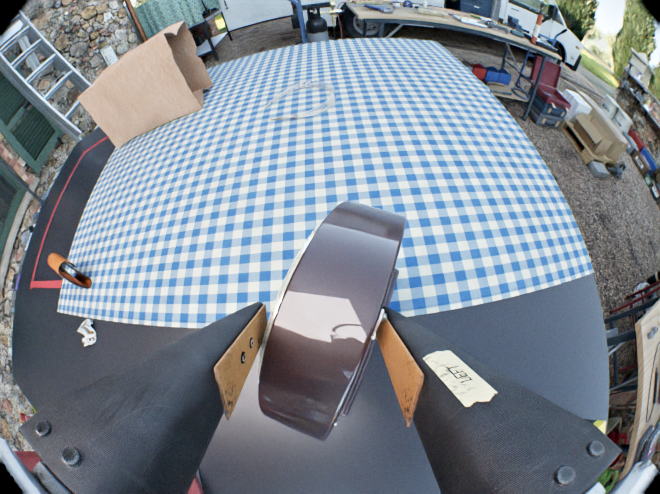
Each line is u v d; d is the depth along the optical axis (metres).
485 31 0.993
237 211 0.366
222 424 0.235
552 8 1.169
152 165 0.460
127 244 0.368
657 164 1.052
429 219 0.330
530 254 0.290
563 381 0.203
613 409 0.483
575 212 1.263
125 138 0.527
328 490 0.192
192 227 0.363
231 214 0.365
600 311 0.229
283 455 0.216
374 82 0.502
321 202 0.357
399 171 0.371
